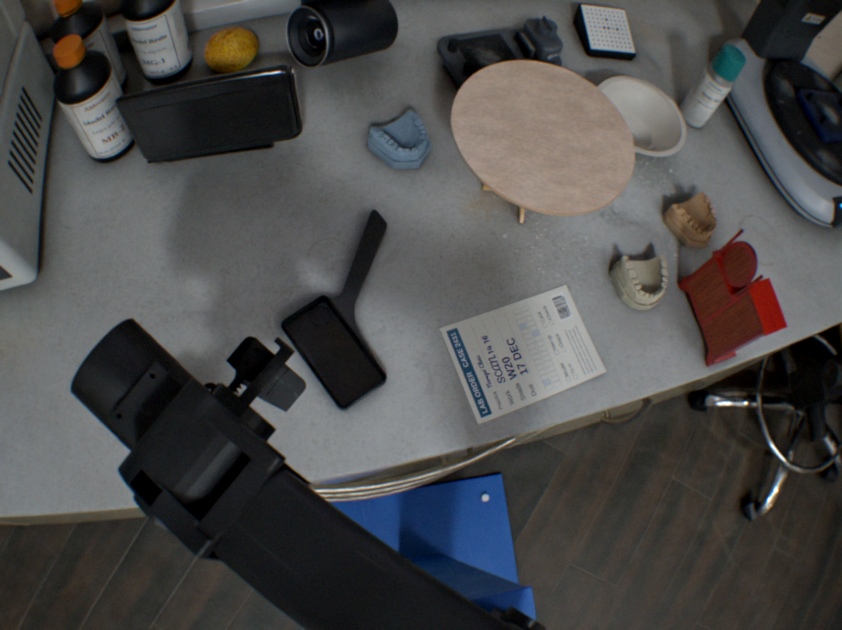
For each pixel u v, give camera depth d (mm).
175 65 680
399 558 225
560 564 1289
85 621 1117
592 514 1339
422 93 724
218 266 619
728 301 565
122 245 618
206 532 226
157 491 271
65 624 1103
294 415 571
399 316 616
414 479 633
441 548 1277
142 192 644
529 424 586
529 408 592
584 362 612
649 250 671
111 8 693
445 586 220
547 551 1300
